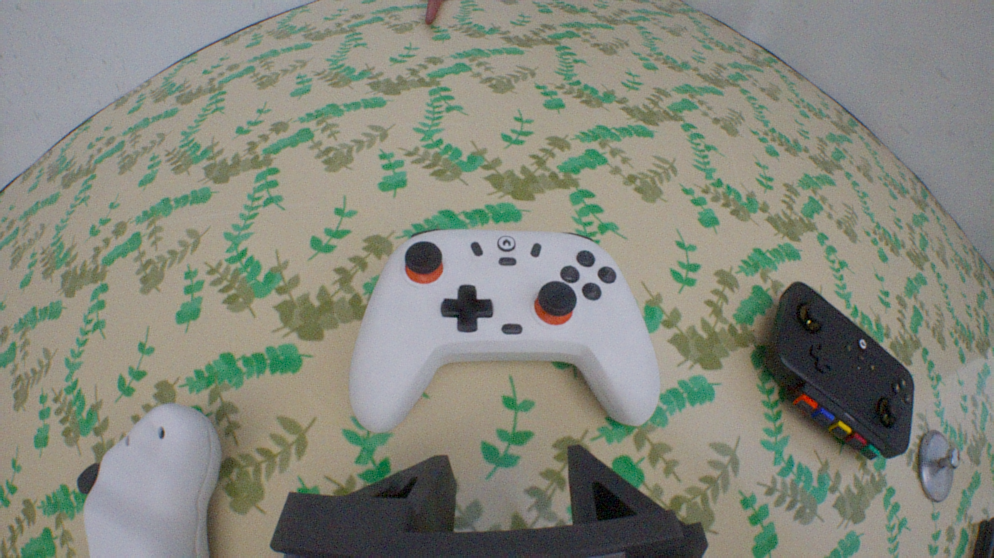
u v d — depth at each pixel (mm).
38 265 222
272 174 299
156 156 302
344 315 245
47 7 196
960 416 244
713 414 236
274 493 185
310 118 339
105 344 205
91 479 128
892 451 199
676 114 402
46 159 293
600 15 529
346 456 202
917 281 333
